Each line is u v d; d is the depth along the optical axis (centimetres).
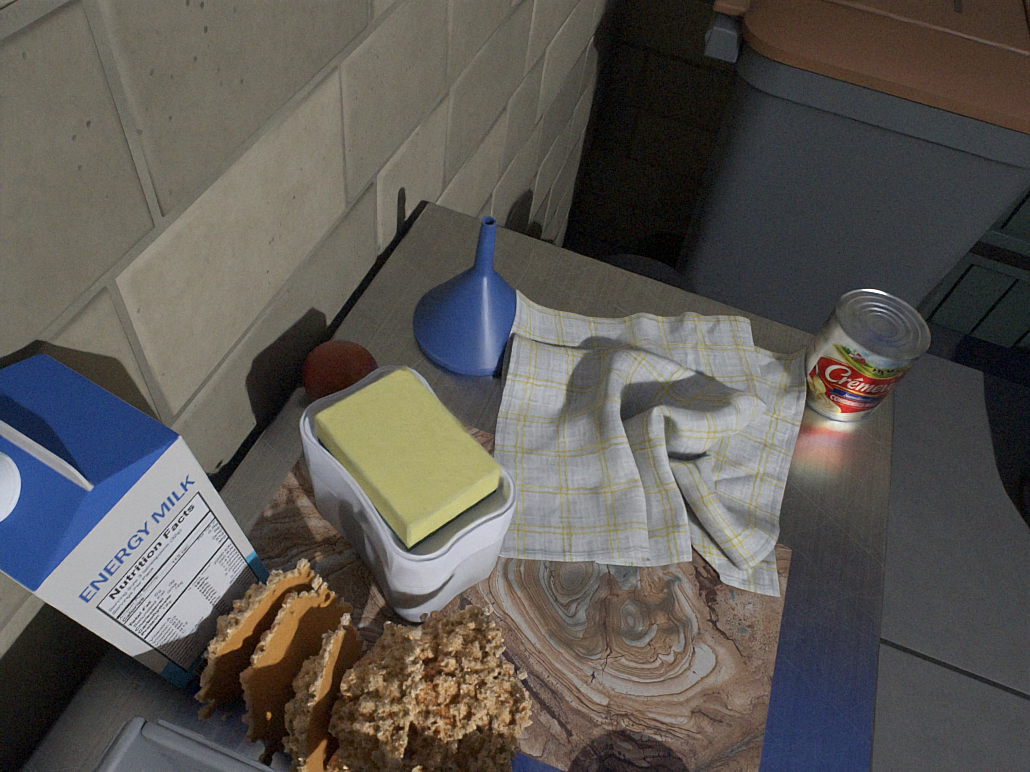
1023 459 183.9
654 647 54.5
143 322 43.9
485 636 44.9
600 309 74.5
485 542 49.1
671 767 49.8
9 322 34.5
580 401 66.2
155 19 36.4
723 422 60.4
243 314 54.6
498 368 67.5
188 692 46.9
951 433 186.0
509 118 106.0
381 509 46.7
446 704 42.5
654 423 59.0
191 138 42.2
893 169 113.1
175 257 44.6
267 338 59.6
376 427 48.2
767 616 57.0
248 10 42.9
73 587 31.7
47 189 33.9
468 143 91.9
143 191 40.2
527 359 66.4
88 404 33.3
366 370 58.4
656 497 60.1
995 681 149.0
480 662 43.3
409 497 45.5
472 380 67.3
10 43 29.8
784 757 51.3
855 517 63.6
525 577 56.5
